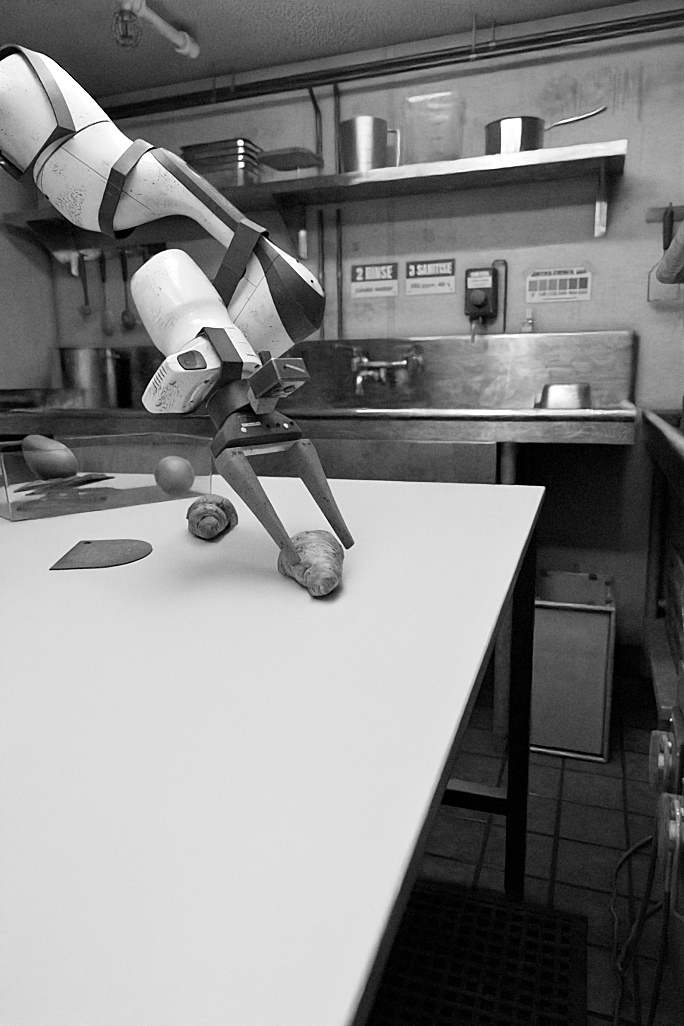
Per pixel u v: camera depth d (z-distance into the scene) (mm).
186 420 2071
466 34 2246
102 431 2178
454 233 2365
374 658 507
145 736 400
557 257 2270
